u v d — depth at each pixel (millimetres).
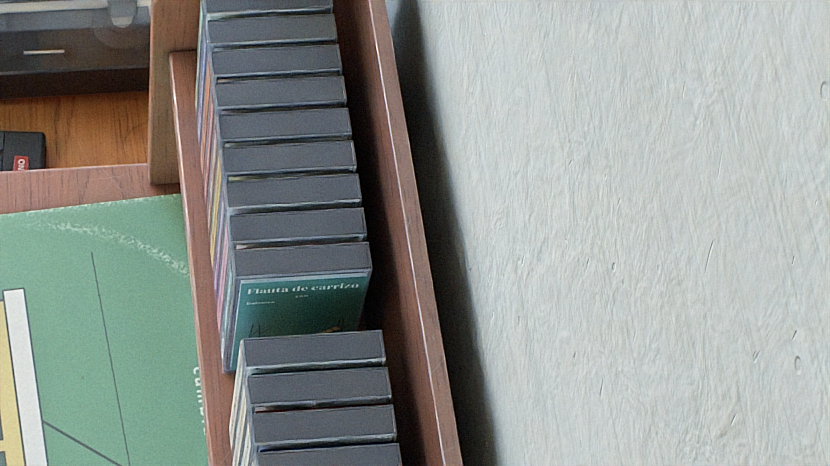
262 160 922
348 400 877
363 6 947
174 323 1174
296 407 872
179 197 1215
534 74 732
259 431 857
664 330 593
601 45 640
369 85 945
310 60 950
